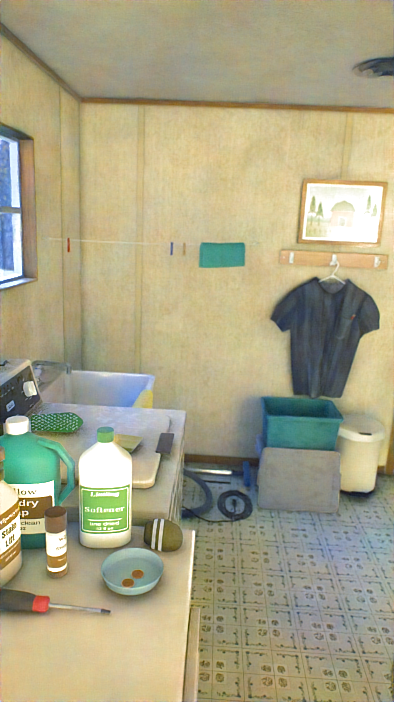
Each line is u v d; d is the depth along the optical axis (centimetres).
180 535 105.8
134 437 152.3
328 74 231.1
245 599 220.3
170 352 329.0
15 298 217.3
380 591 228.6
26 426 101.7
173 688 74.1
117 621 86.3
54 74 245.2
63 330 288.5
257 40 193.2
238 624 206.1
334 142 294.1
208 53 210.2
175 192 305.1
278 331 322.2
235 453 343.6
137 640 82.5
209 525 274.1
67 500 123.1
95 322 326.7
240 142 296.6
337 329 311.1
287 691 176.8
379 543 264.4
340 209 301.1
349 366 322.3
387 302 314.5
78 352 322.9
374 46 193.6
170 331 325.7
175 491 146.2
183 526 272.2
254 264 313.0
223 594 222.8
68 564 100.1
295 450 292.0
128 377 251.7
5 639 81.5
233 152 298.1
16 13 176.9
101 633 83.6
